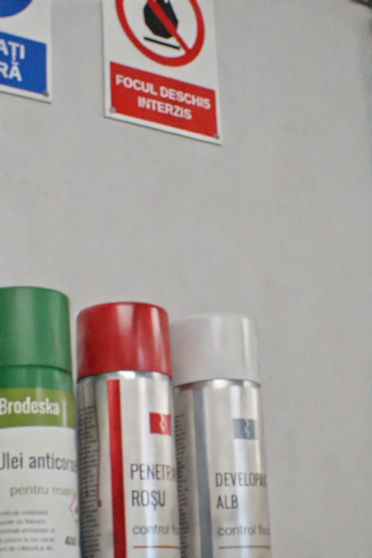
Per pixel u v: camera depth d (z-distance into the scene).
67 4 1.010
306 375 1.066
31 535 0.741
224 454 0.845
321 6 1.205
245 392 0.863
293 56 1.160
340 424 1.076
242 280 1.049
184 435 0.859
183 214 1.028
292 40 1.165
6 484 0.750
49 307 0.790
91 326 0.835
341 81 1.193
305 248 1.104
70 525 0.760
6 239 0.917
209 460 0.845
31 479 0.751
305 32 1.180
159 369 0.830
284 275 1.080
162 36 1.062
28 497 0.748
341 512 1.050
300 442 1.042
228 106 1.091
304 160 1.133
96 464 0.808
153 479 0.804
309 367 1.070
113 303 0.834
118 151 1.003
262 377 1.035
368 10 1.248
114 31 1.030
